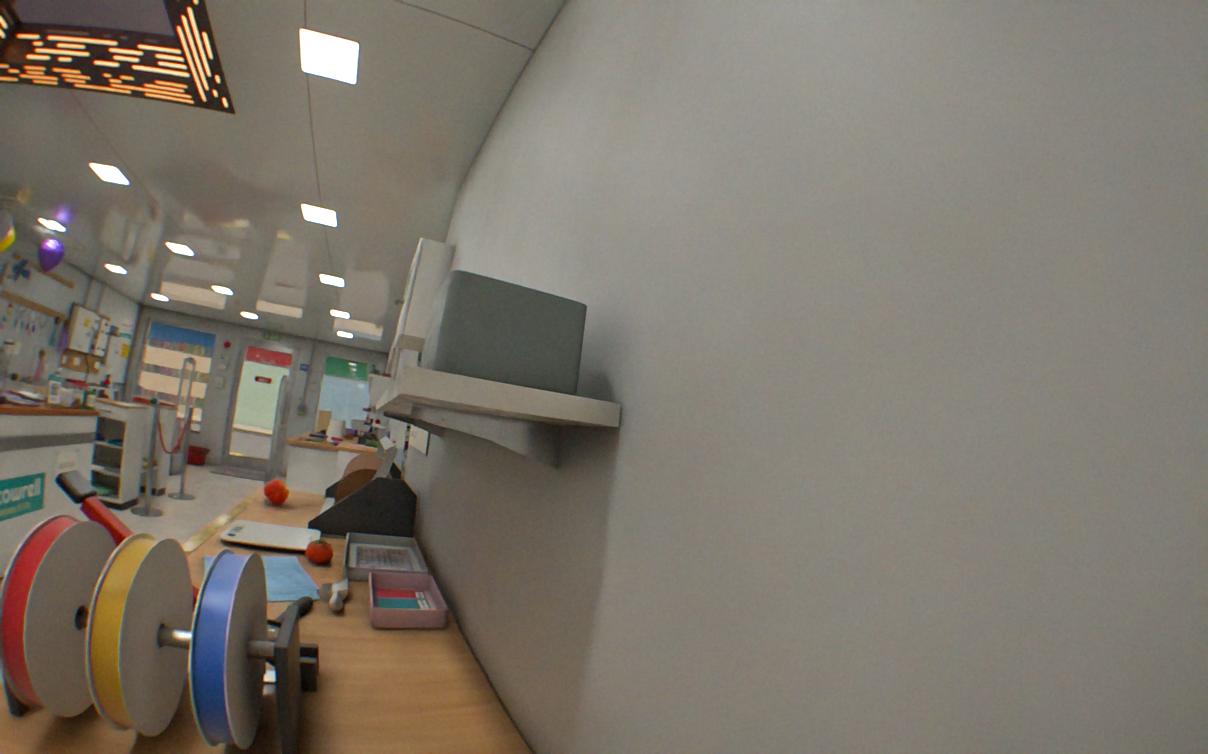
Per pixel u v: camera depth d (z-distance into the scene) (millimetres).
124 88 911
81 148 1168
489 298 297
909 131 151
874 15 164
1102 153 79
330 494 1401
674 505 256
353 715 338
